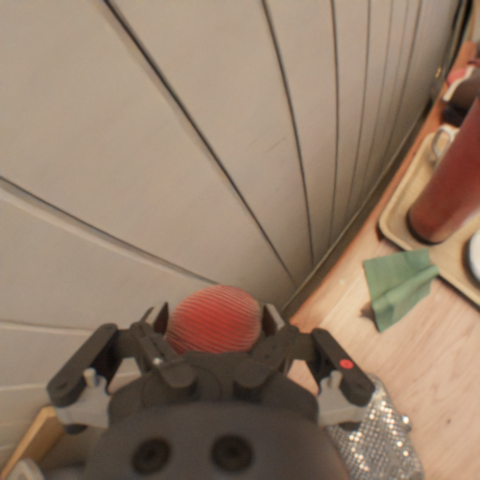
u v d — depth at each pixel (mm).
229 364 87
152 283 228
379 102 410
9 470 162
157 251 207
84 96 89
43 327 148
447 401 185
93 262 157
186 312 142
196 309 142
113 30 79
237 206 259
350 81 266
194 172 184
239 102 168
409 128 978
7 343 120
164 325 142
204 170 190
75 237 134
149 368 91
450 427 167
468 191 154
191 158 172
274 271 519
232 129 183
